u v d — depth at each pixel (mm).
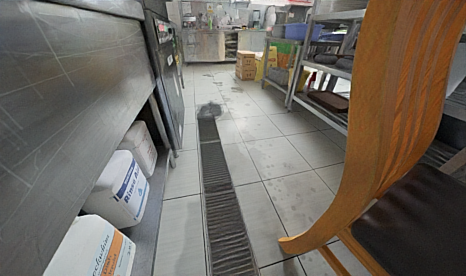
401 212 290
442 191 321
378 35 188
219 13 3733
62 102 190
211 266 562
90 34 258
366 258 283
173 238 641
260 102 1895
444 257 219
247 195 824
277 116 1589
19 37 144
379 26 185
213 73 3169
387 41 182
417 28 237
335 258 381
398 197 325
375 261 267
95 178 234
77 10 230
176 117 925
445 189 325
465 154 502
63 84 194
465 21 294
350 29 1263
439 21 256
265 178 921
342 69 1053
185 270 548
